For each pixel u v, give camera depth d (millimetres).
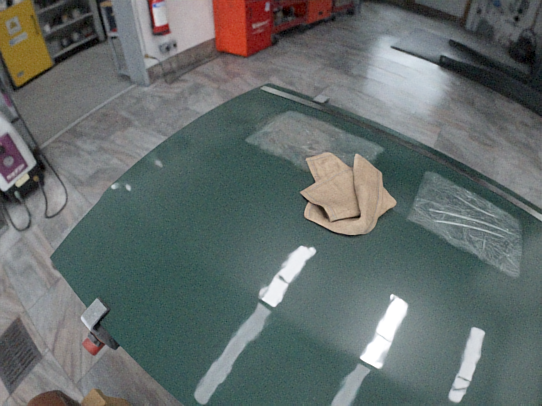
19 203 1505
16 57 2445
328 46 3028
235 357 305
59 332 1053
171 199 426
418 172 482
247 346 312
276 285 347
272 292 342
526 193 1654
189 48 2544
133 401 914
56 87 2602
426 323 309
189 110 2113
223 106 588
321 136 528
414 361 284
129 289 354
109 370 981
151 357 307
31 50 2579
